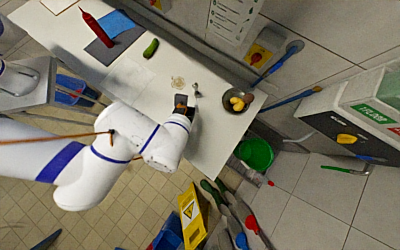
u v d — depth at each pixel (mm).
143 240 1228
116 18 742
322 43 351
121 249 1199
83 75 659
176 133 294
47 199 1309
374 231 448
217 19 488
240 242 811
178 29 657
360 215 499
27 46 1455
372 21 270
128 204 1303
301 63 430
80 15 761
